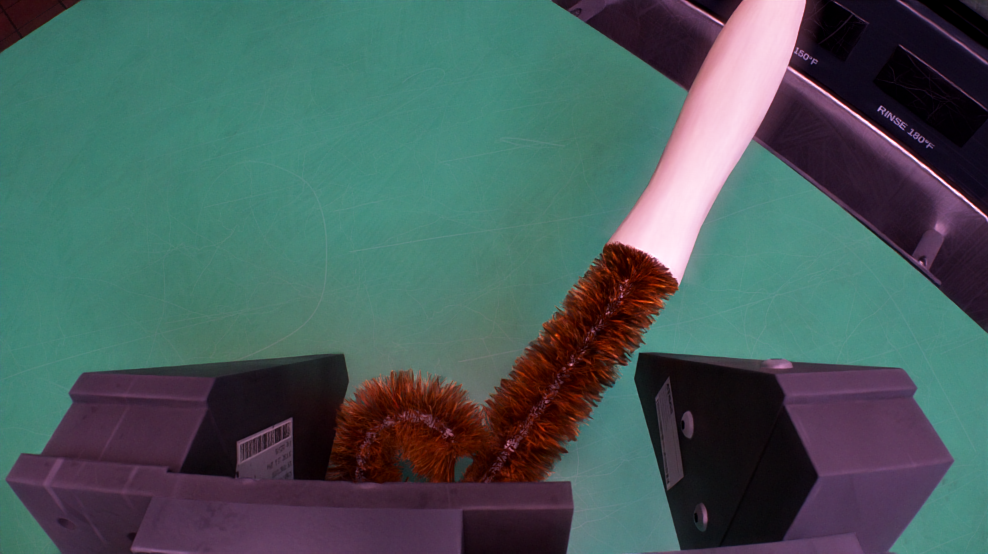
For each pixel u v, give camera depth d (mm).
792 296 270
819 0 388
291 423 127
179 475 74
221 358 244
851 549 71
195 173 287
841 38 395
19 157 289
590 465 232
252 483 73
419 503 72
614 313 182
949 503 226
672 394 148
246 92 312
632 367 251
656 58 541
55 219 271
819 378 92
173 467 79
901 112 397
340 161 293
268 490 73
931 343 261
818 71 428
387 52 329
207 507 70
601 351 171
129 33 334
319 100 311
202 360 243
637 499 226
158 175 285
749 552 72
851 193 478
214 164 289
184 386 89
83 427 83
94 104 307
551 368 170
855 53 395
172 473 74
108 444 81
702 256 277
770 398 94
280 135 299
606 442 236
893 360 257
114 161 289
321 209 280
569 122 310
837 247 283
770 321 263
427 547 67
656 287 175
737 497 106
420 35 336
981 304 438
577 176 295
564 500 73
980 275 424
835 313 267
